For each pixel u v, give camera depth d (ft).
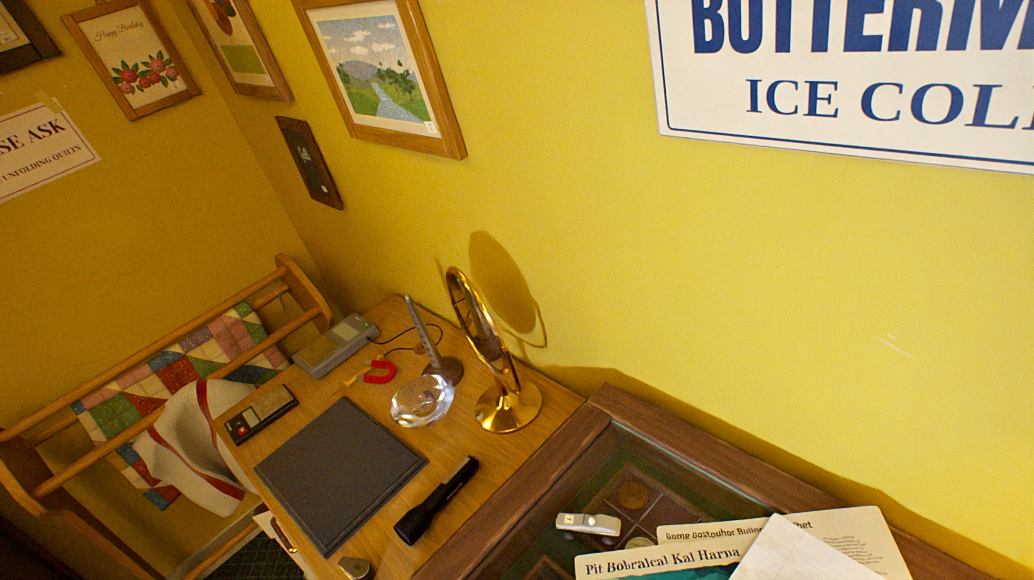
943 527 1.818
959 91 1.142
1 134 3.990
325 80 3.219
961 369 1.481
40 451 4.649
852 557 1.788
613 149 1.920
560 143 2.095
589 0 1.661
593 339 2.700
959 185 1.250
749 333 1.945
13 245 4.190
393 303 4.234
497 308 3.270
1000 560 1.735
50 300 4.420
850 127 1.322
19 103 4.010
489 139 2.401
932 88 1.171
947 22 1.098
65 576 4.843
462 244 3.134
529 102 2.092
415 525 2.540
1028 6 1.010
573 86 1.892
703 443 2.234
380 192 3.549
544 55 1.908
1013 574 1.730
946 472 1.693
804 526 1.894
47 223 4.283
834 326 1.683
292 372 3.859
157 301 4.912
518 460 2.804
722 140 1.579
